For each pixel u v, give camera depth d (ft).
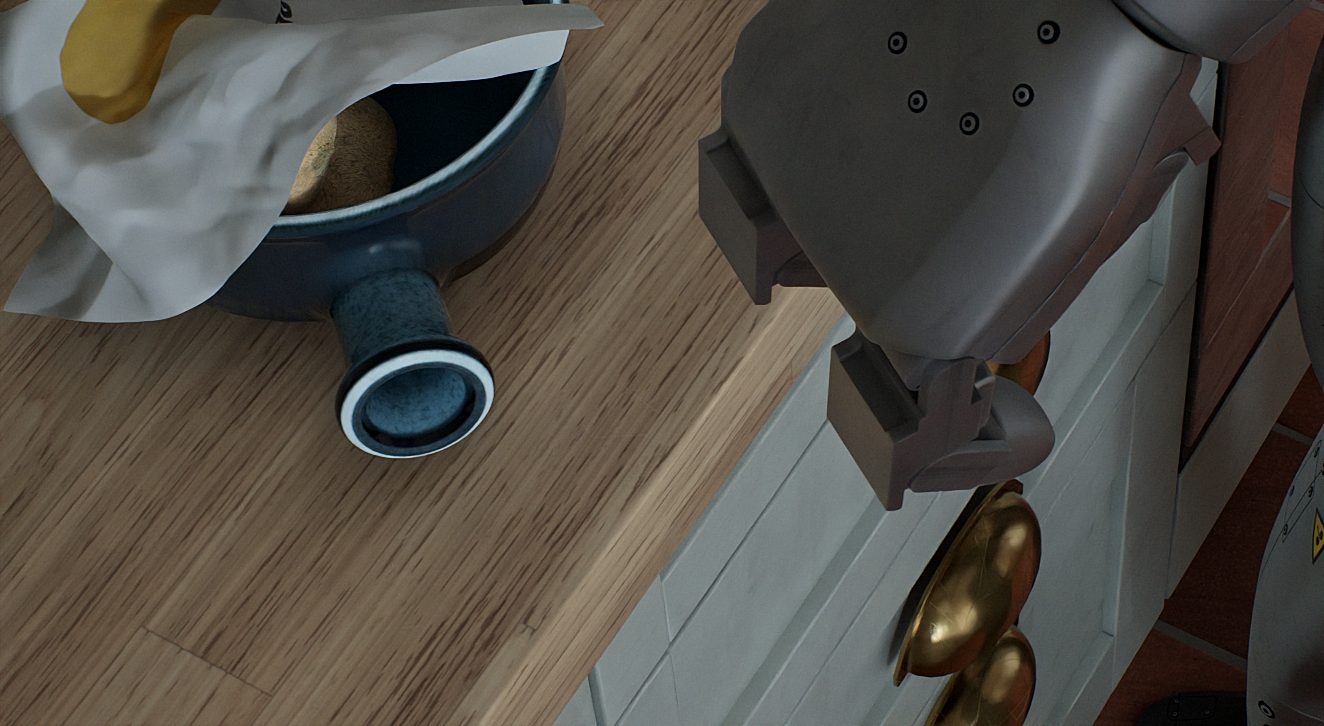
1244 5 1.991
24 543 2.766
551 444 2.786
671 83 3.008
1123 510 4.959
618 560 2.751
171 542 2.756
